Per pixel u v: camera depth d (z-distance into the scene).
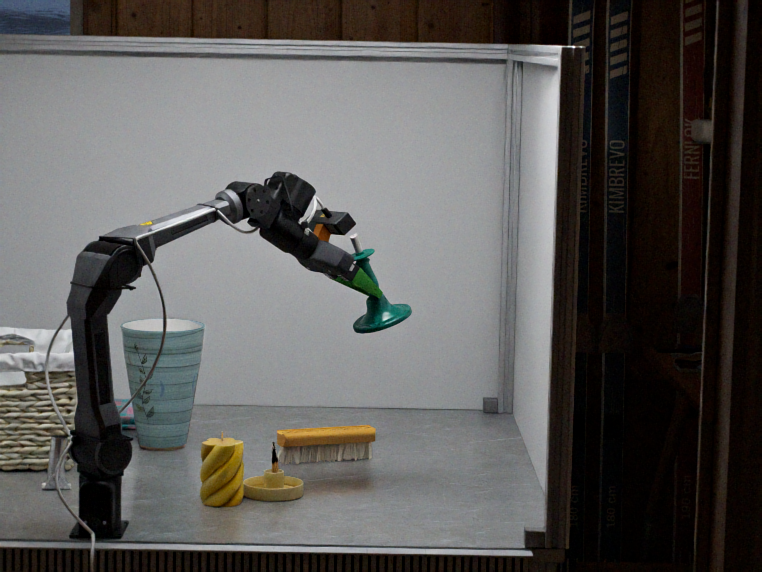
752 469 1.653
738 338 1.654
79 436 2.919
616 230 4.612
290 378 3.926
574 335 2.832
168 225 2.905
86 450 2.895
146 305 3.905
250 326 3.912
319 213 3.171
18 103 3.852
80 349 2.872
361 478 3.305
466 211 3.884
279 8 4.677
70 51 3.839
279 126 3.861
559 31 4.701
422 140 3.866
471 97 3.855
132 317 3.908
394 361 3.923
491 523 3.015
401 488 3.238
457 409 3.937
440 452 3.525
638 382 4.813
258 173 3.872
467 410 3.929
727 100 1.692
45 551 2.839
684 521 4.625
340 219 3.086
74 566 2.842
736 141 1.655
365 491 3.211
